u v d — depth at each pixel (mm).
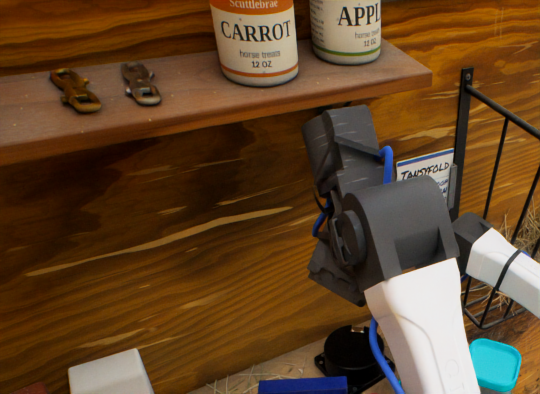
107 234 775
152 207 790
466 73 974
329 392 914
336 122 424
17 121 546
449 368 407
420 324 397
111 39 654
